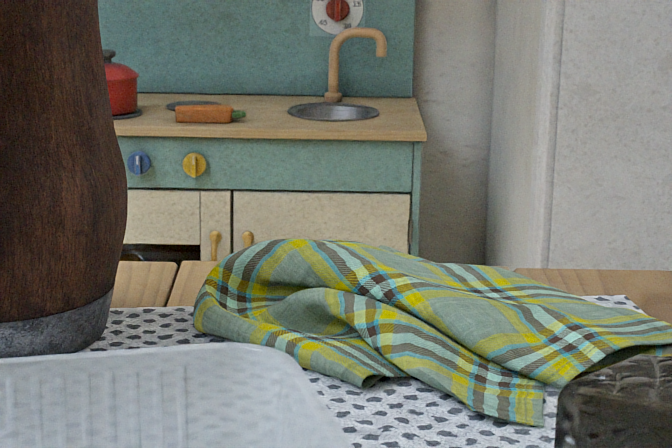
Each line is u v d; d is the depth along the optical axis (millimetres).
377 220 2328
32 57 593
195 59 2554
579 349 614
